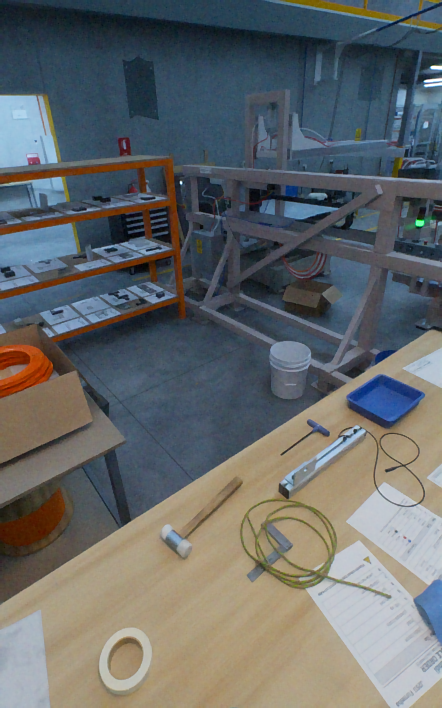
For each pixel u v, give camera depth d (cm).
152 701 76.3
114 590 95.2
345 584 93.8
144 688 78.1
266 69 677.4
